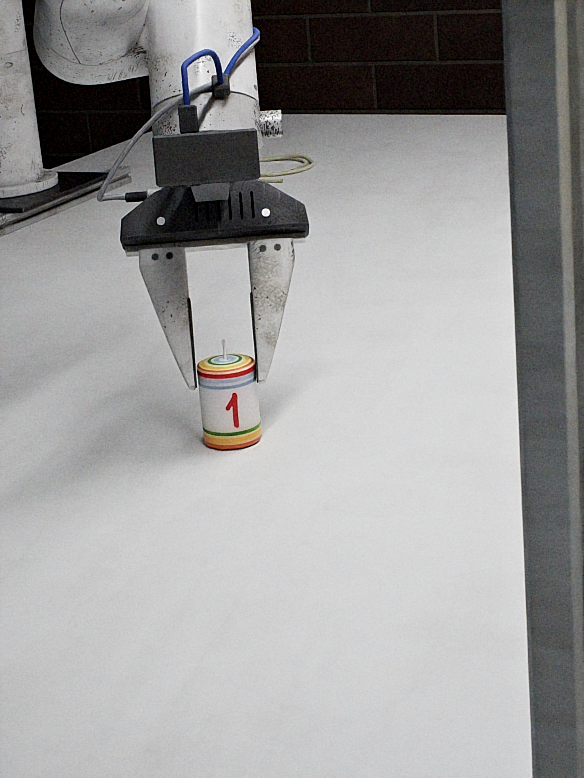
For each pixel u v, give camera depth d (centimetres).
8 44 185.6
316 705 80.9
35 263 169.5
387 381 125.8
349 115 237.2
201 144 106.3
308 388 125.7
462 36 256.4
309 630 88.4
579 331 30.3
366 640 86.8
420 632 87.2
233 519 103.3
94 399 127.3
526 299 30.2
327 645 86.7
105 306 152.0
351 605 90.8
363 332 138.1
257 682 83.5
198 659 86.3
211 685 83.6
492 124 221.8
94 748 78.8
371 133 222.6
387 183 192.2
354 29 263.6
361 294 149.0
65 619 92.0
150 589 94.7
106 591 94.9
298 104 272.0
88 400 127.2
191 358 113.8
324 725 79.1
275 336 114.0
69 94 290.2
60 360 137.5
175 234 114.1
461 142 211.8
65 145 293.9
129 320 147.0
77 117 291.0
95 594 94.7
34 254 173.2
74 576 97.2
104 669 86.1
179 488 108.8
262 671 84.6
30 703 83.4
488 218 172.2
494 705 79.6
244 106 114.9
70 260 169.5
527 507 31.5
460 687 81.4
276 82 272.4
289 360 132.6
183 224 114.1
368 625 88.4
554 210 29.4
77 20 109.8
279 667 84.8
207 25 114.8
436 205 179.6
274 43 270.3
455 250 161.0
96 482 111.0
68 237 179.2
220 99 114.0
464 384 123.7
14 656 88.3
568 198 29.3
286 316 144.3
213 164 106.4
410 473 108.1
